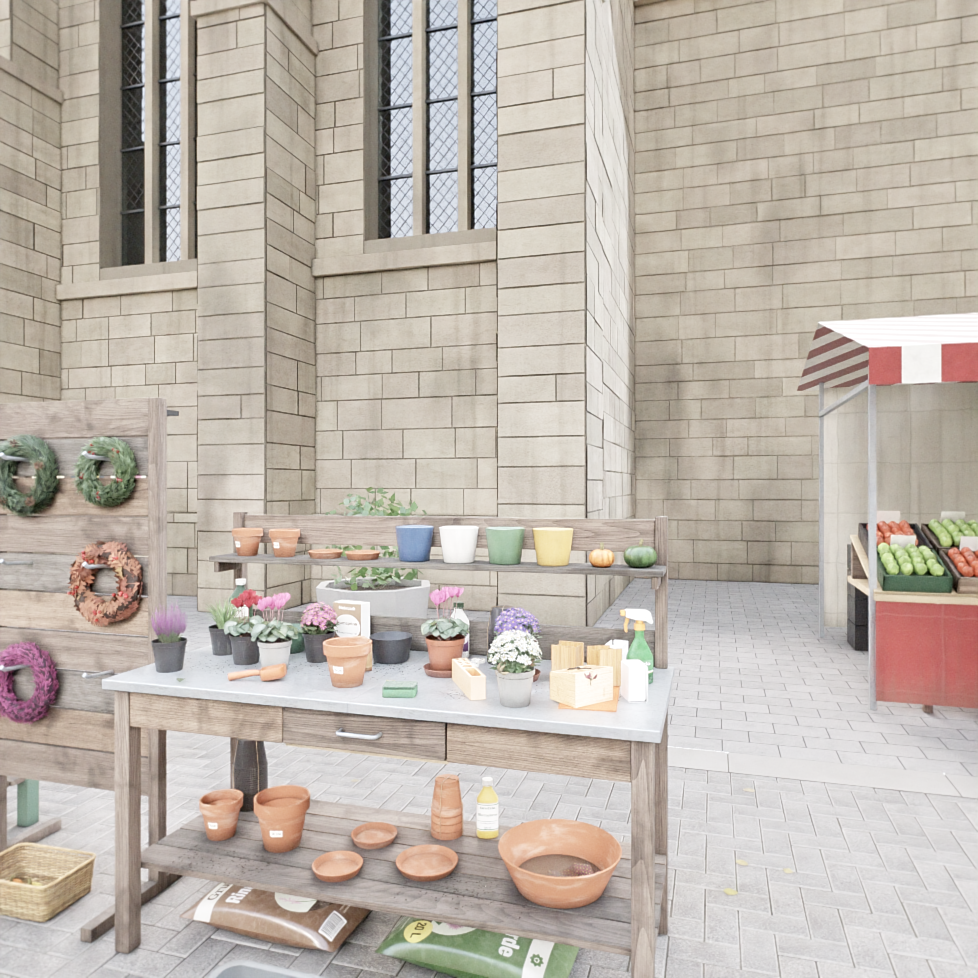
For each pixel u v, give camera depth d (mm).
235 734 2217
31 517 2847
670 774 3767
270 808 2405
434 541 2691
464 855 2420
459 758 2013
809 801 3443
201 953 2331
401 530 2560
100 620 2672
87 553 2688
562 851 2377
